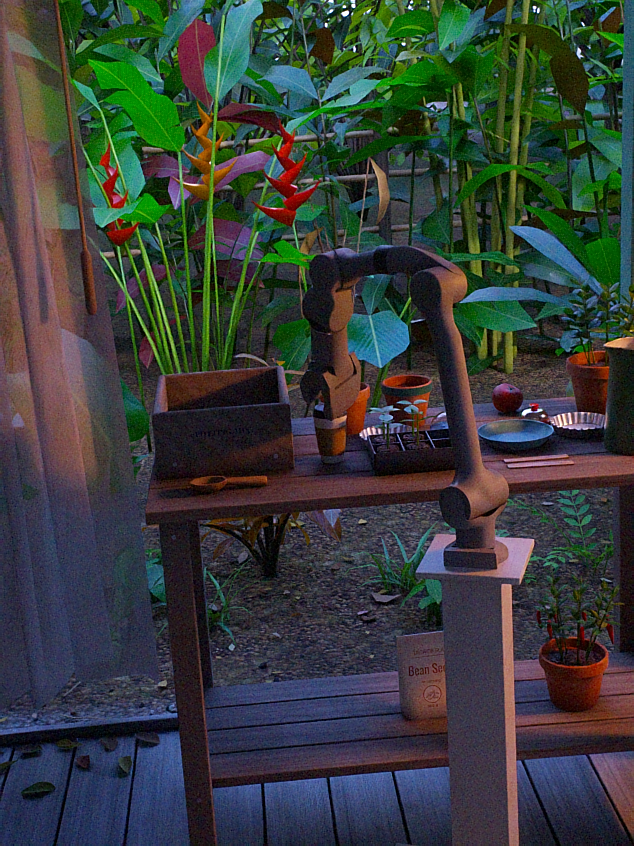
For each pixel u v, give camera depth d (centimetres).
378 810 279.7
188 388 271.7
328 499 232.3
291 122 565.5
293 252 528.7
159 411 246.3
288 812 281.0
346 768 256.0
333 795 286.1
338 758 258.6
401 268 213.6
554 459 244.6
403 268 213.4
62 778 299.8
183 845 272.2
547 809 276.7
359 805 281.9
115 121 642.7
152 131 528.2
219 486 236.8
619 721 266.1
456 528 213.1
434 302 206.9
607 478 234.9
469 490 211.4
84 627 313.6
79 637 314.2
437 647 269.1
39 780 299.6
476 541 214.9
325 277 221.9
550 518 443.7
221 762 259.9
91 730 316.0
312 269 223.7
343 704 278.9
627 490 283.9
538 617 274.6
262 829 275.7
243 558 463.2
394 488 234.6
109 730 316.4
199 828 251.5
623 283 303.6
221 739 268.3
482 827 228.0
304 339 563.8
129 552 311.9
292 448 247.0
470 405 212.2
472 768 225.2
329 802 283.8
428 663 269.0
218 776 255.1
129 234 550.3
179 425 244.1
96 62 488.5
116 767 302.7
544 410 264.1
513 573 210.8
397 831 272.2
